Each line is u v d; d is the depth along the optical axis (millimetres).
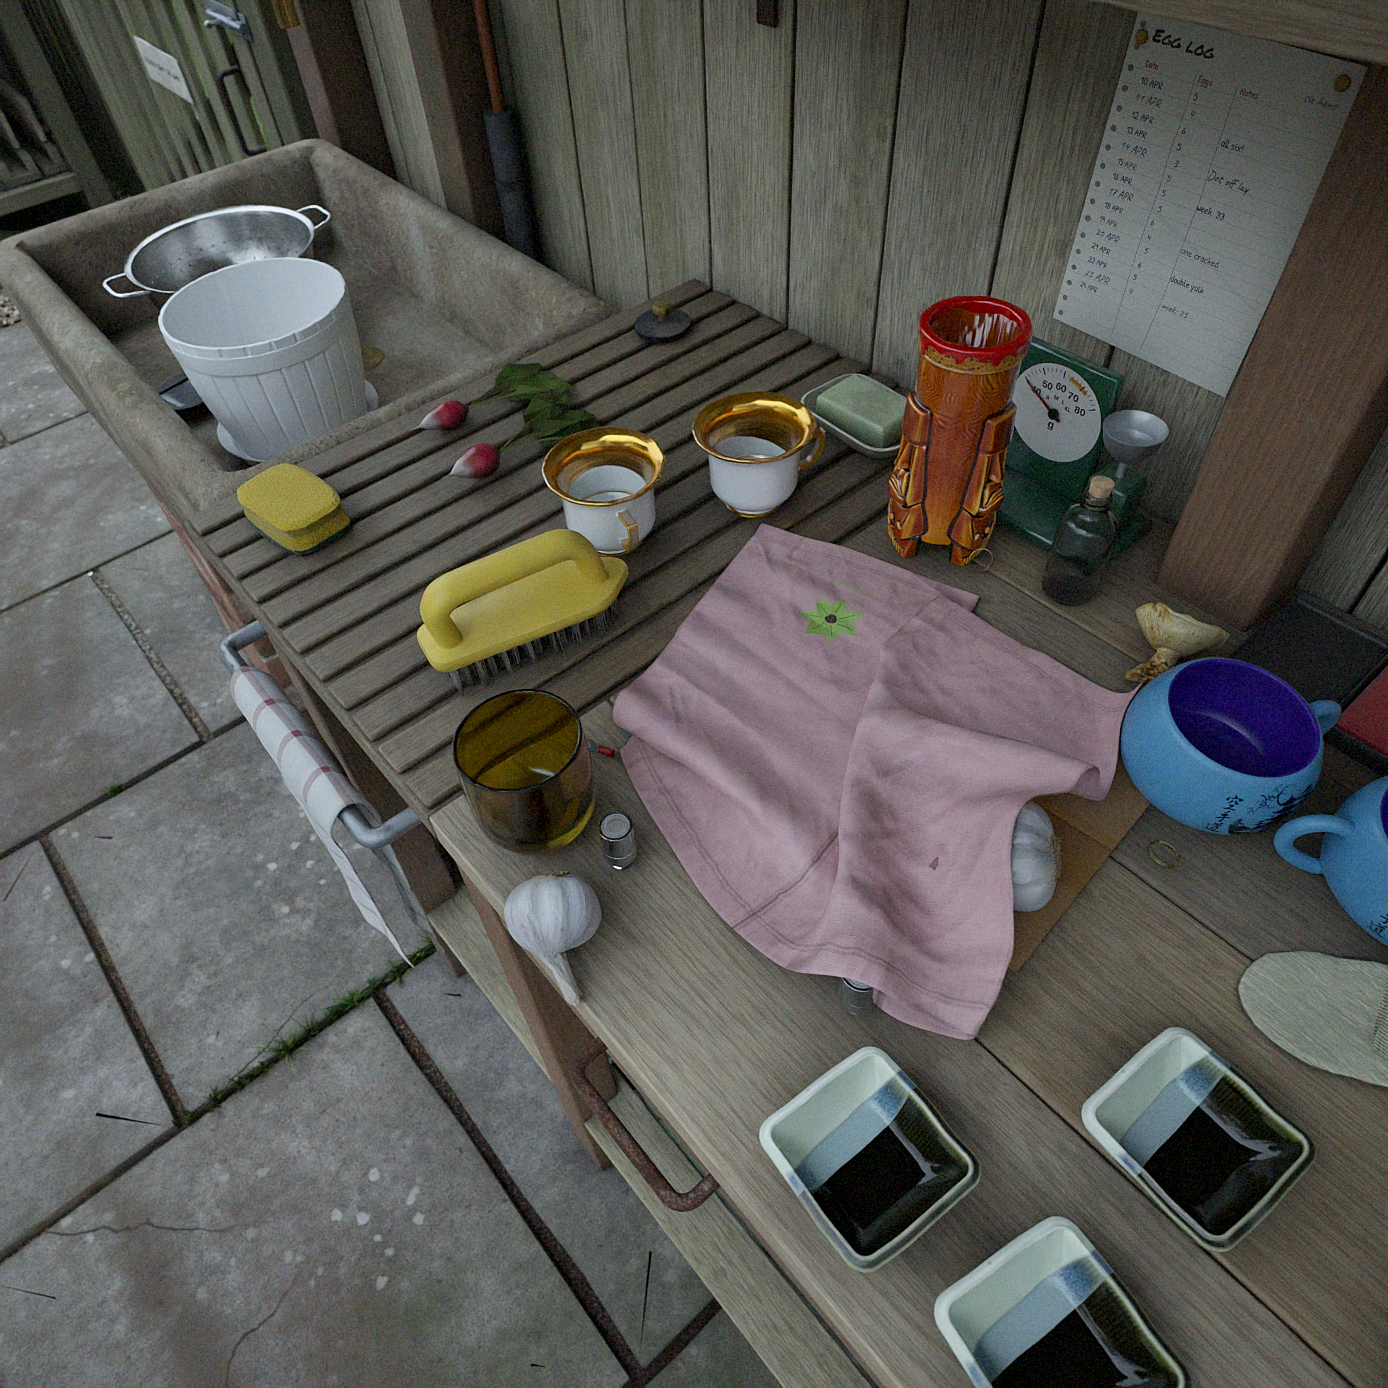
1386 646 689
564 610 713
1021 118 719
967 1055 527
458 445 915
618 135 1078
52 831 1737
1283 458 622
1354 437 590
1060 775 579
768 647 719
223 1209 1317
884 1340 446
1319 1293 449
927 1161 482
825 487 844
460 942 1331
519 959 841
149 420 990
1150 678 675
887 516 776
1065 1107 507
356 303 1413
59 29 3064
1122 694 662
